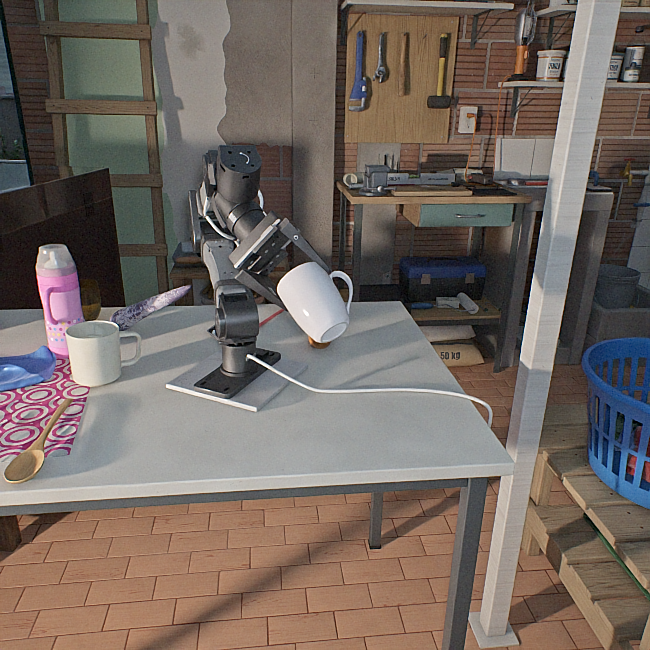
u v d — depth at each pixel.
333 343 1.202
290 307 0.842
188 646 1.384
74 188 1.855
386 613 1.481
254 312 0.966
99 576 1.579
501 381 2.706
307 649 1.381
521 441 1.207
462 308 2.764
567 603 1.523
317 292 0.822
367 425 0.903
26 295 1.638
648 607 1.265
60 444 0.840
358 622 1.454
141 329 1.255
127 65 2.535
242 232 0.863
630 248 3.164
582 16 0.934
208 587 1.548
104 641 1.394
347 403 0.967
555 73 2.591
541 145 2.885
